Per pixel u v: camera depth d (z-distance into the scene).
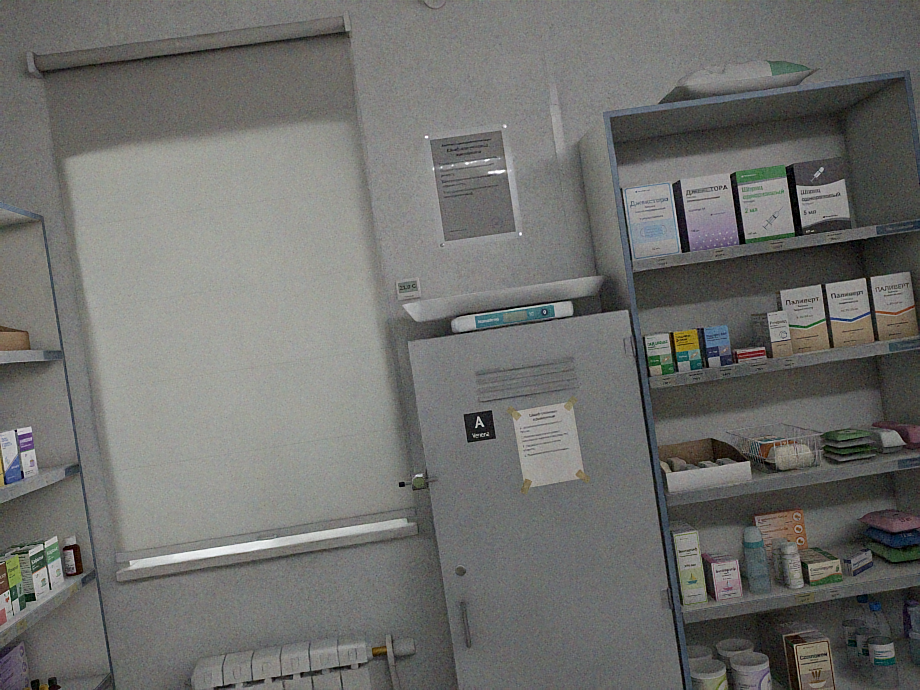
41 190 2.552
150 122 2.554
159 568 2.525
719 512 2.636
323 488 2.577
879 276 2.371
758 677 2.325
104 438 2.548
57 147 2.541
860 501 2.656
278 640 2.591
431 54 2.603
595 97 2.627
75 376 2.560
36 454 2.520
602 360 2.204
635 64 2.632
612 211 2.313
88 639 2.530
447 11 2.605
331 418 2.578
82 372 2.560
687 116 2.392
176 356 2.558
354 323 2.581
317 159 2.576
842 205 2.327
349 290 2.580
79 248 2.544
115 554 2.544
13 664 2.422
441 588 2.613
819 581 2.330
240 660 2.501
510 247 2.617
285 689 2.479
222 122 2.564
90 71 2.546
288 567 2.592
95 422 2.563
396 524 2.608
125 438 2.551
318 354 2.577
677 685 2.217
